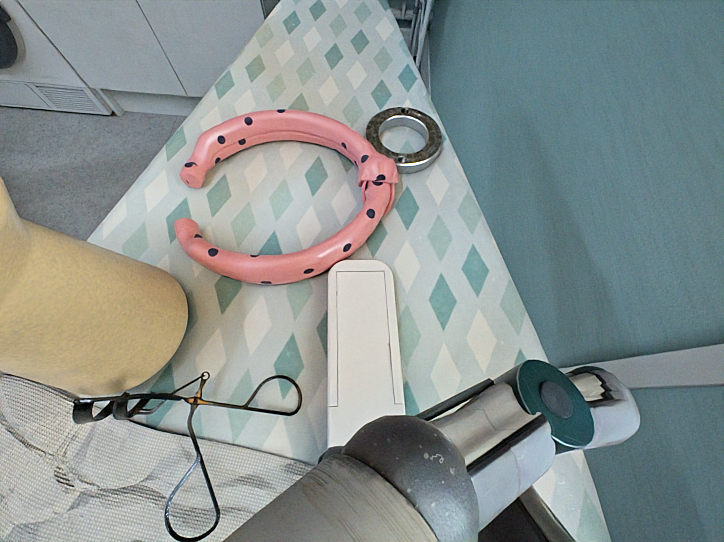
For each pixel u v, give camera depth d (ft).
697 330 0.807
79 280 0.402
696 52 0.867
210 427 0.561
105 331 0.441
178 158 0.799
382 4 1.075
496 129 2.130
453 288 0.675
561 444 0.185
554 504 0.527
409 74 0.940
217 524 0.488
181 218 0.666
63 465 0.527
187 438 0.544
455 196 0.769
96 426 0.553
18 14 3.553
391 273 0.640
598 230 1.151
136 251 0.694
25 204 4.159
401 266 0.693
